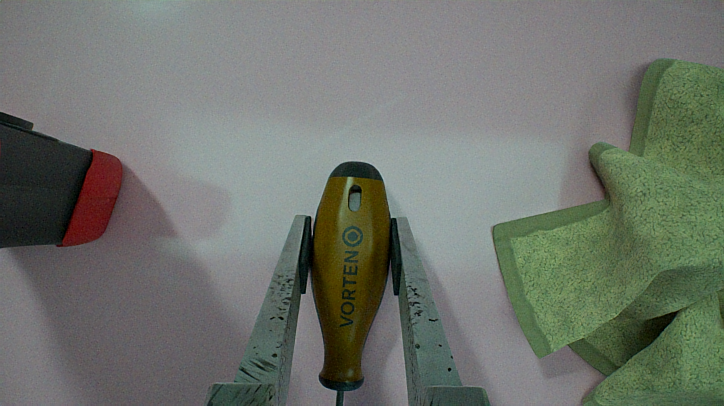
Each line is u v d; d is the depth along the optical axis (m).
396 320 0.218
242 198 0.220
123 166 0.220
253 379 0.126
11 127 0.143
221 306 0.217
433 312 0.151
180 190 0.220
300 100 0.222
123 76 0.222
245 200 0.220
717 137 0.188
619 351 0.217
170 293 0.217
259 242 0.219
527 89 0.224
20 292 0.216
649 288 0.189
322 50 0.224
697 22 0.227
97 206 0.191
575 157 0.223
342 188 0.192
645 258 0.173
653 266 0.169
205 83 0.222
